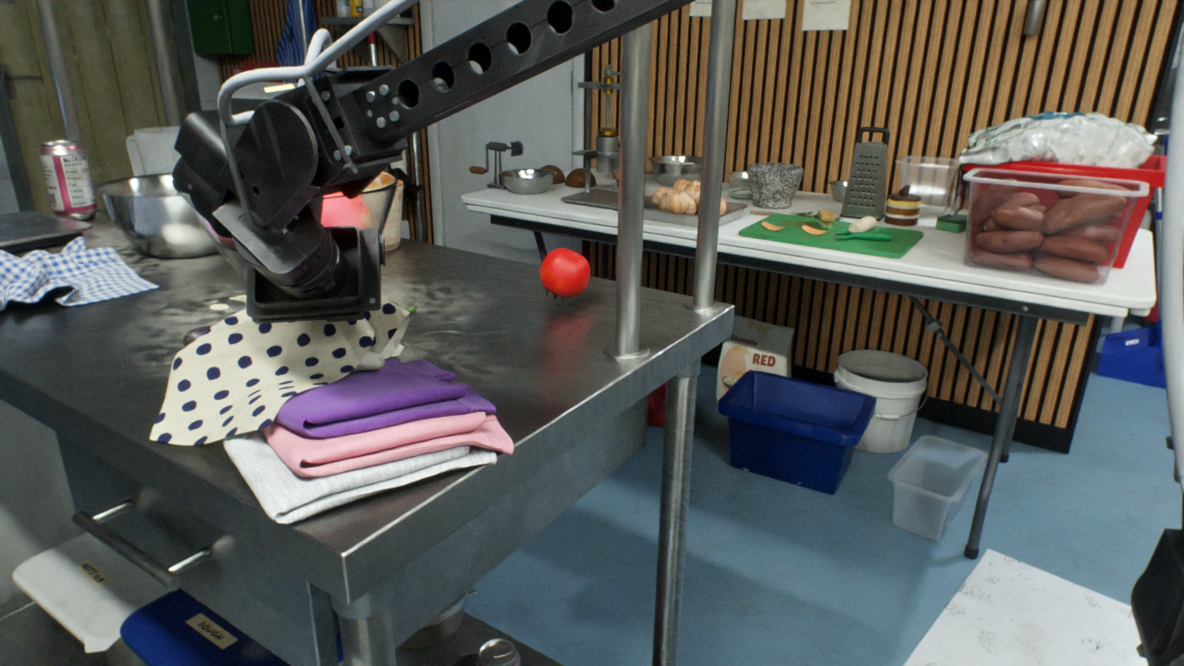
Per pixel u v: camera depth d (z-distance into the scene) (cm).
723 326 92.1
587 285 100.9
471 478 56.8
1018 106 221.4
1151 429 256.4
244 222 52.6
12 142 361.1
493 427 62.6
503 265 109.7
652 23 277.9
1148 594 37.5
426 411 60.2
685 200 201.6
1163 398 279.1
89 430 65.5
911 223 207.5
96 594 129.2
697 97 277.3
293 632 61.1
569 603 174.4
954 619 59.7
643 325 86.8
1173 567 35.6
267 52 405.7
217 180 52.3
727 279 289.8
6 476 146.2
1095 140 168.4
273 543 52.3
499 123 331.2
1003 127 180.7
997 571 65.2
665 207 215.5
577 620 169.3
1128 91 206.3
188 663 108.5
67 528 158.1
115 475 73.1
